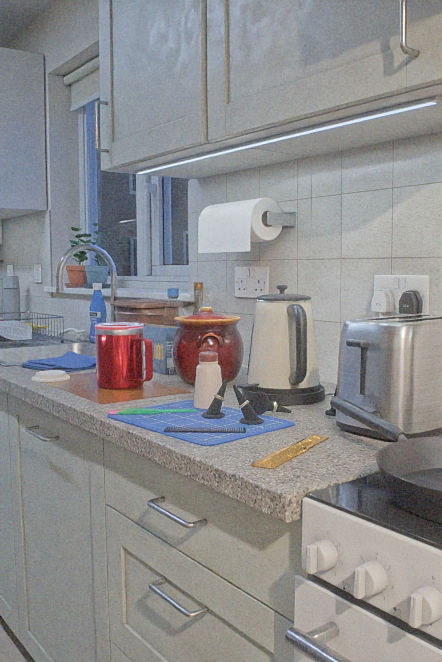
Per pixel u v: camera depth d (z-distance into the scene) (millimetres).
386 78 1010
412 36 965
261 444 1041
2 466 1905
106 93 1753
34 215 3112
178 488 1092
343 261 1529
